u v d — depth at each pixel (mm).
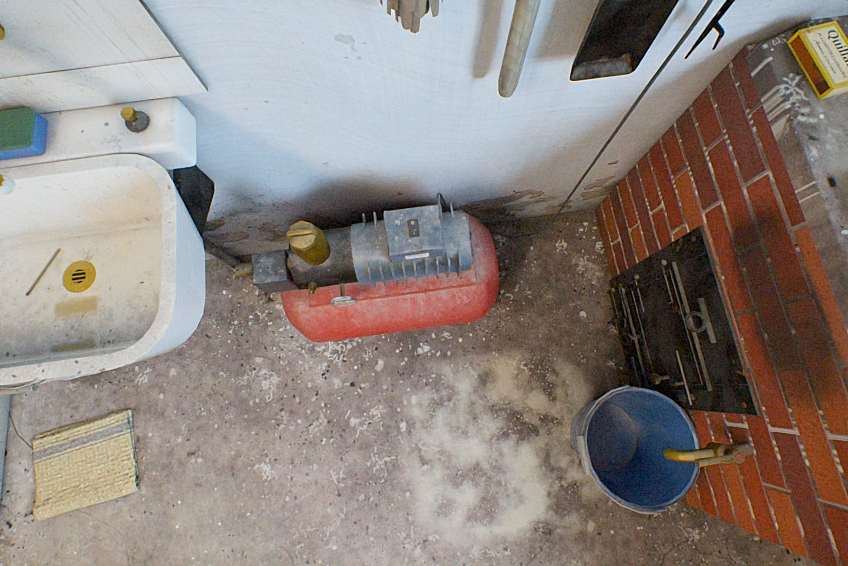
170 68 650
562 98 872
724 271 915
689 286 1027
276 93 749
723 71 845
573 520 1283
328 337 1198
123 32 580
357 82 748
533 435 1342
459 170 1110
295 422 1364
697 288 999
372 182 1108
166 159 714
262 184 1043
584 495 1299
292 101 774
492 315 1437
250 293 1467
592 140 1053
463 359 1403
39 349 750
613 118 968
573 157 1126
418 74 749
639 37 672
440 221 925
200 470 1333
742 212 844
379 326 1181
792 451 801
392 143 949
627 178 1266
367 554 1270
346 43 663
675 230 1069
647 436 1274
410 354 1409
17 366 605
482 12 641
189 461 1340
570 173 1218
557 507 1292
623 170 1245
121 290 773
